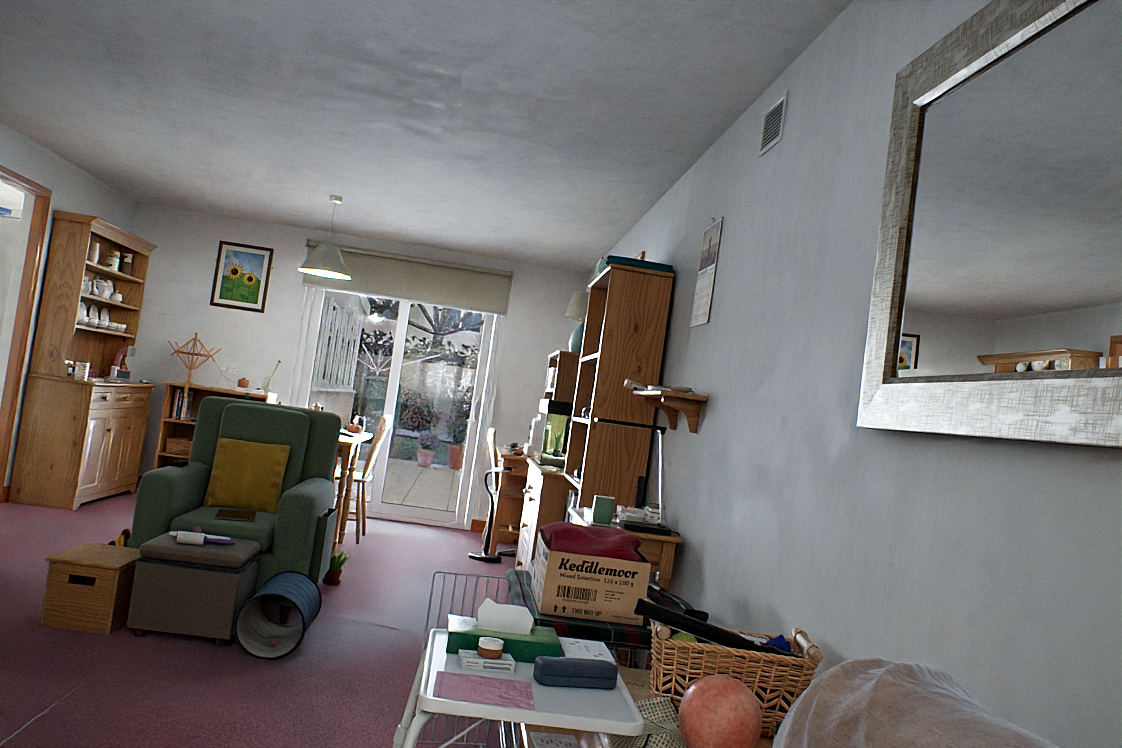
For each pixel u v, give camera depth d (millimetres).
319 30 3508
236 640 4070
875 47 2459
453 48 3497
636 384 4177
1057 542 1433
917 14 2226
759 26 2938
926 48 2150
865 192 2385
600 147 4515
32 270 6483
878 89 2398
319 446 5099
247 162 5969
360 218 7430
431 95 4090
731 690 1834
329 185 6322
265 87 4317
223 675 3590
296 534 4406
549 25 3162
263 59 3929
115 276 7574
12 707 2990
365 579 5715
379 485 8433
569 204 5855
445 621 4949
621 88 3667
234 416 4983
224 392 7875
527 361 8482
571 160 4823
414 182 5860
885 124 2321
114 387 7039
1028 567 1495
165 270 8212
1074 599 1376
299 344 8390
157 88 4584
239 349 8254
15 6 3711
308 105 4509
